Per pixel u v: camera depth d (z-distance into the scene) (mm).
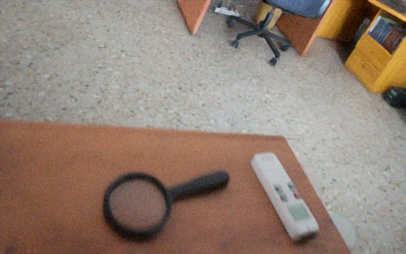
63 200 436
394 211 1979
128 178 489
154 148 563
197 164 572
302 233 520
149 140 573
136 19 2594
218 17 3245
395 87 3189
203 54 2568
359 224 1784
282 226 539
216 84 2311
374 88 3235
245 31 3231
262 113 2250
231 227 501
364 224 1799
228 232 492
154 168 531
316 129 2352
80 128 537
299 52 3286
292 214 540
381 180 2173
